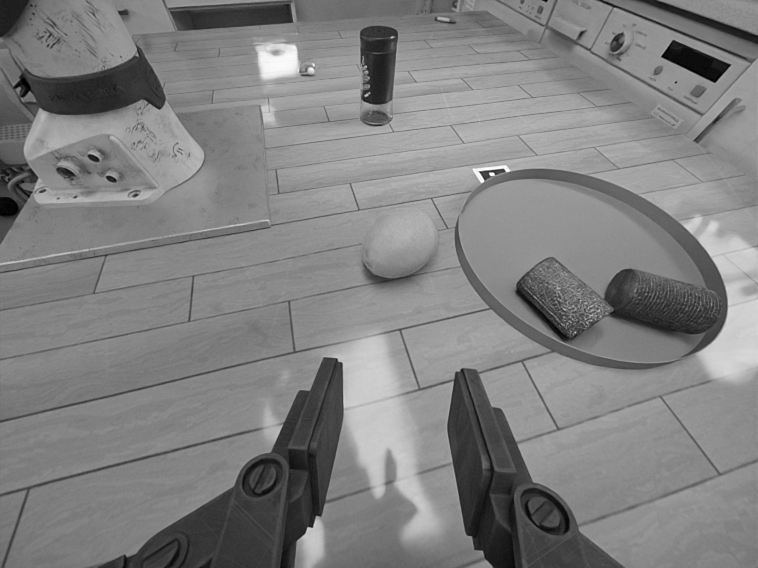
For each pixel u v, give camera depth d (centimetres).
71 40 28.2
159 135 37.9
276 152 49.1
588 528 21.8
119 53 31.5
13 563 20.4
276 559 5.4
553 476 23.6
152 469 23.7
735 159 57.3
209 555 5.9
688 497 22.8
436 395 27.1
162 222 37.6
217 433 25.2
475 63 71.3
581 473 23.7
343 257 36.4
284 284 34.0
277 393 27.1
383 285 34.0
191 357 29.0
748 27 52.2
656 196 43.5
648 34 69.2
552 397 27.1
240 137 49.1
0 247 35.0
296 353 29.3
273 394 27.1
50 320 31.1
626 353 29.4
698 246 35.7
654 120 56.4
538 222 40.0
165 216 38.2
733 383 27.9
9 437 24.8
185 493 22.8
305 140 51.3
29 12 25.8
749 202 42.9
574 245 37.6
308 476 7.5
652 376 28.2
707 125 60.3
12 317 31.3
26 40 27.2
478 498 7.4
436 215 40.8
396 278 34.6
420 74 67.4
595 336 30.4
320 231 38.9
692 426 25.8
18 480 23.1
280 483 6.7
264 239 38.0
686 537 21.5
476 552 21.0
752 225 40.2
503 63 71.5
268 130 53.1
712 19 56.5
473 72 68.3
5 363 28.5
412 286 34.0
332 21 88.8
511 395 27.2
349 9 170.9
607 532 21.6
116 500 22.5
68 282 33.9
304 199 42.5
